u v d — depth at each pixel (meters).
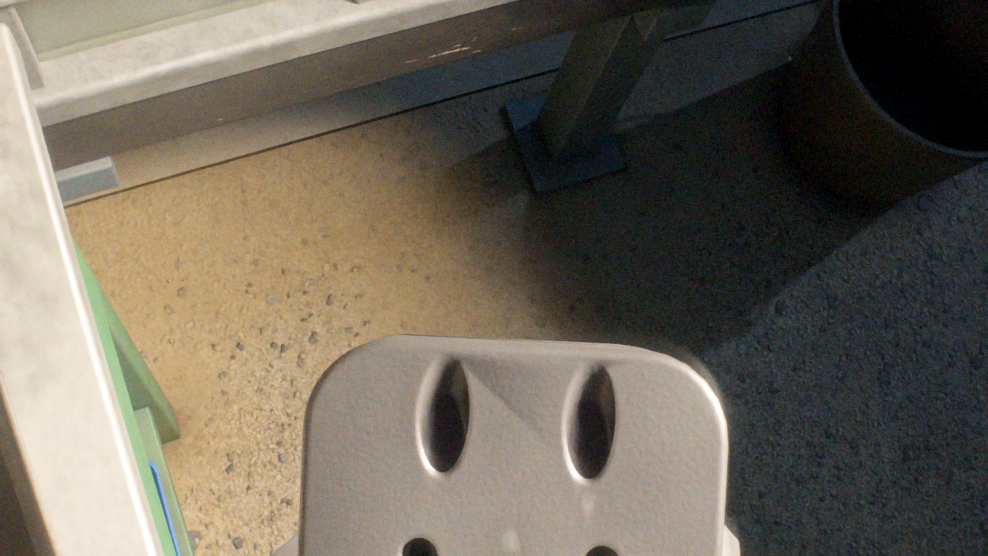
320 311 1.453
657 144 1.568
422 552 0.146
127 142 0.979
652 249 1.531
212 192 1.471
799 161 1.568
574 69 1.351
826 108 1.426
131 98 0.897
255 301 1.445
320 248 1.472
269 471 1.399
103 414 0.510
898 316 1.556
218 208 1.467
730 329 1.519
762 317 1.529
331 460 0.138
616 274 1.516
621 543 0.138
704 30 1.626
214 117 0.993
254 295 1.447
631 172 1.553
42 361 0.512
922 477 1.506
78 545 0.496
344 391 0.138
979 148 1.500
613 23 1.205
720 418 0.139
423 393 0.139
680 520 0.138
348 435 0.138
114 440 0.508
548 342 0.162
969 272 1.586
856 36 1.621
